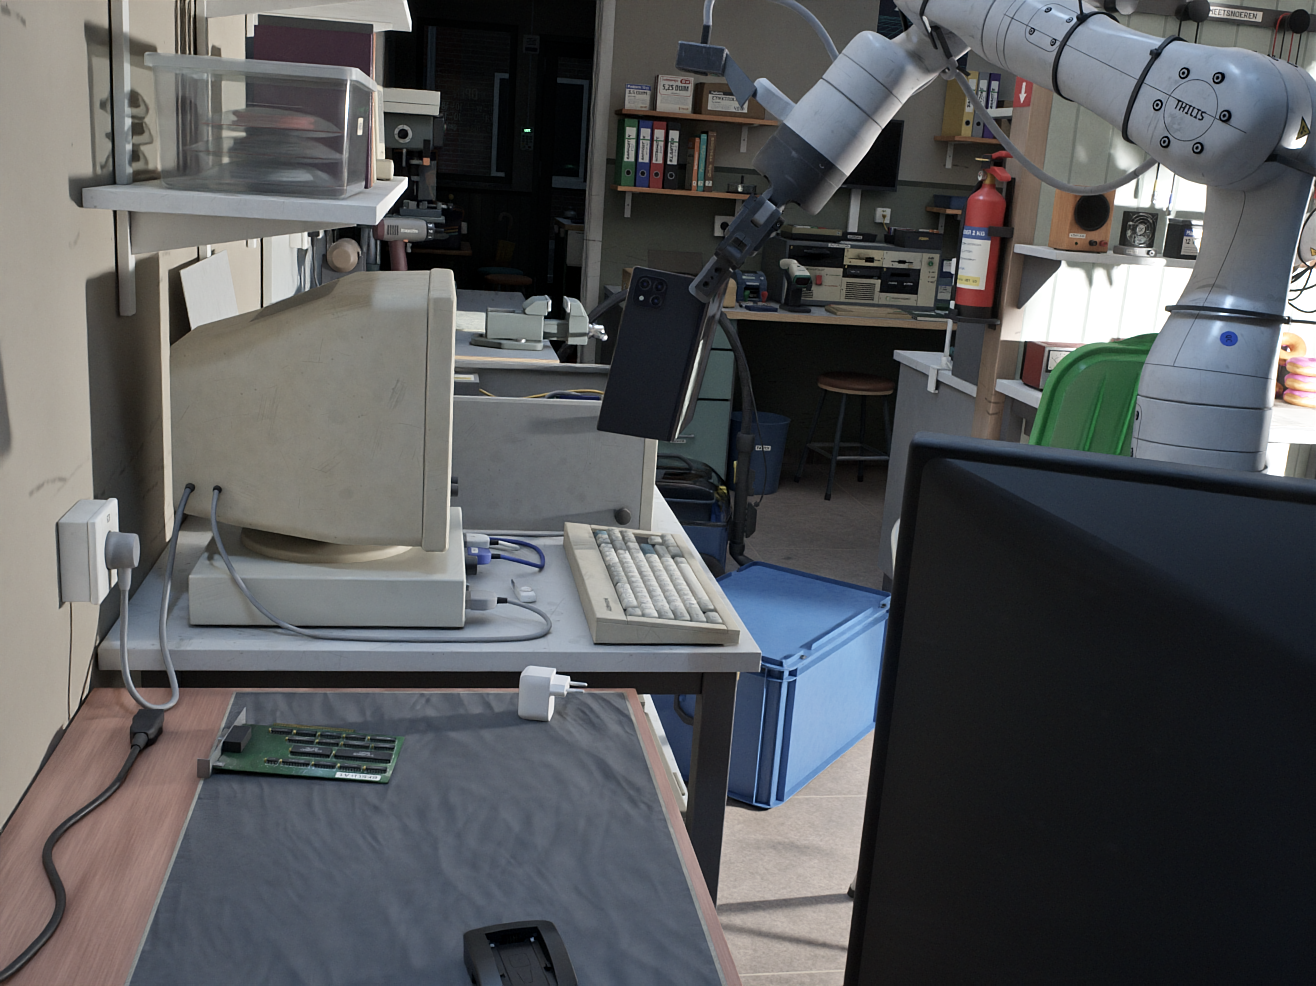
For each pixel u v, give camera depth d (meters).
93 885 0.986
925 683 0.370
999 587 0.352
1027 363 3.194
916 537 0.364
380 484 1.416
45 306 1.144
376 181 2.101
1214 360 0.884
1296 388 3.189
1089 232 3.007
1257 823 0.329
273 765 1.183
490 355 2.679
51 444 1.175
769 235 1.140
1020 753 0.356
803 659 2.622
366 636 1.419
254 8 1.805
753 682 2.618
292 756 1.204
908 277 5.285
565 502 1.879
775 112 1.150
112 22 1.329
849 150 1.113
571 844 1.098
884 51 1.087
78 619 1.282
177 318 1.739
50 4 1.129
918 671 0.370
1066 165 3.180
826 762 2.860
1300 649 0.320
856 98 1.097
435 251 8.299
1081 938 0.355
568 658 1.437
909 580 0.367
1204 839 0.336
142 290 1.525
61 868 1.006
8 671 1.068
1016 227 3.197
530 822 1.129
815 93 1.113
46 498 1.164
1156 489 0.342
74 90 1.213
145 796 1.125
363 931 0.954
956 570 0.358
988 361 3.330
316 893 0.998
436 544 1.440
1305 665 0.320
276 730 1.244
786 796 2.691
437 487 1.424
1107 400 1.747
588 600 1.517
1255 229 0.902
